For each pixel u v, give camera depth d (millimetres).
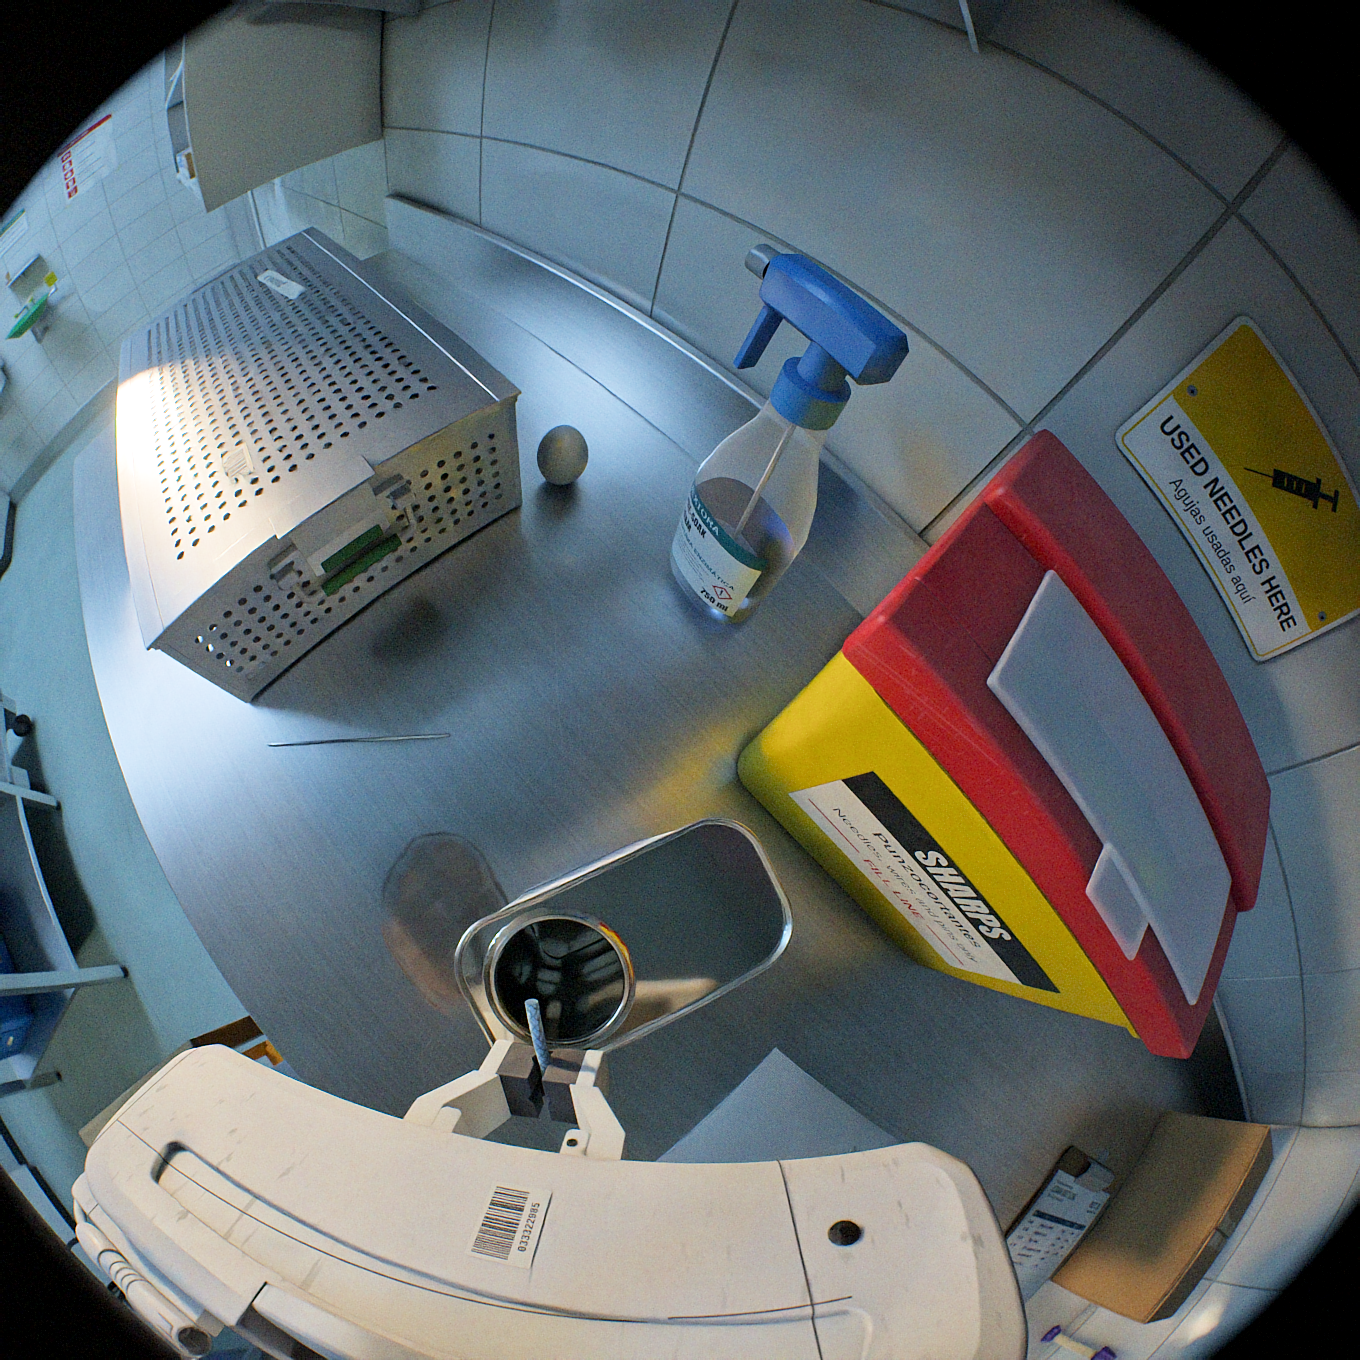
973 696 136
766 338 222
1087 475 181
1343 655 115
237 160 182
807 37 99
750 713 380
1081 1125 323
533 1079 114
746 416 364
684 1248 54
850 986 334
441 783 320
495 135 264
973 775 146
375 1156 66
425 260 470
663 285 330
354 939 275
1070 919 146
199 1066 70
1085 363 173
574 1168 73
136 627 285
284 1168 53
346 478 236
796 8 79
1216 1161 194
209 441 225
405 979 276
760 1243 55
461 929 295
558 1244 54
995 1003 350
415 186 376
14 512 874
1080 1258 240
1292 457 100
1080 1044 352
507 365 441
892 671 146
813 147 171
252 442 232
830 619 421
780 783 298
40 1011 413
